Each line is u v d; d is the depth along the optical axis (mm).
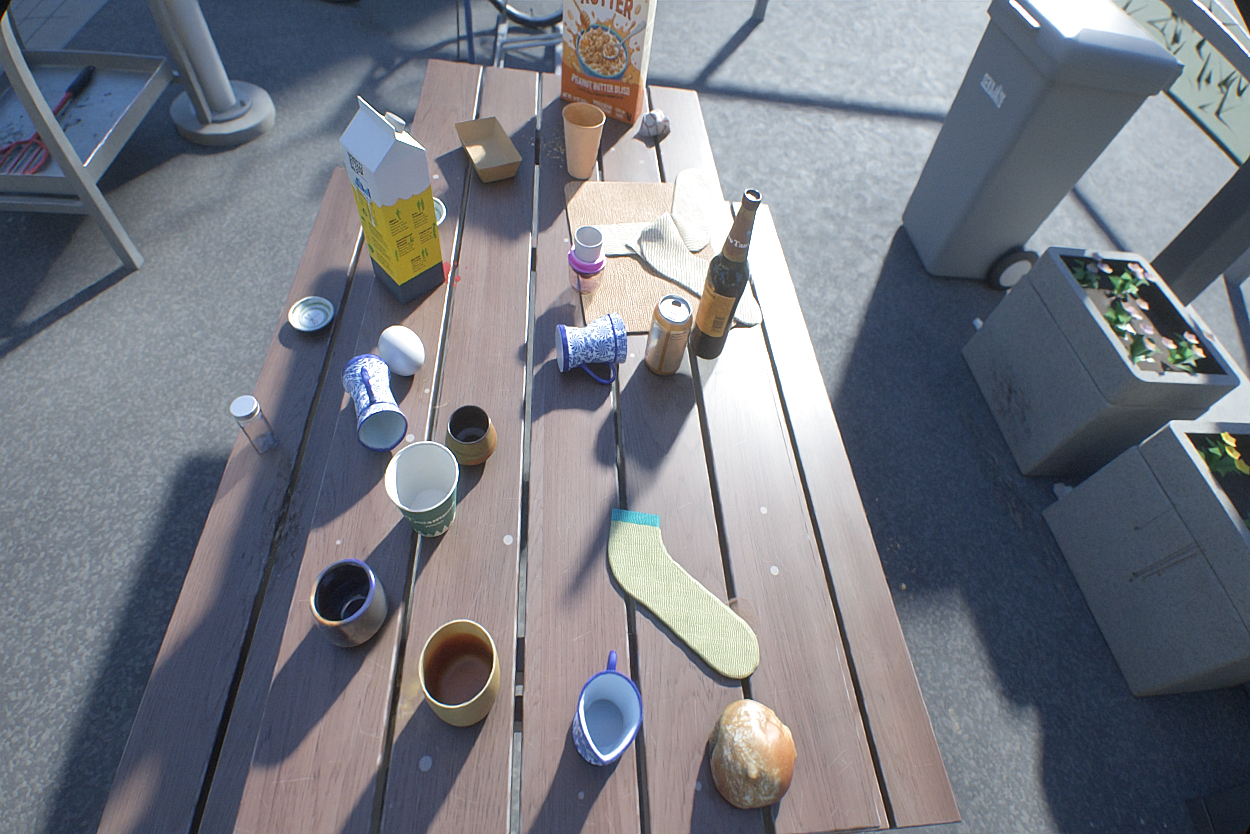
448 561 721
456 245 1050
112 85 1972
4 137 1759
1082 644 1594
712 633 712
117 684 1213
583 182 1190
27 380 1562
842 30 3776
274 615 928
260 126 2269
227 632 905
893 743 960
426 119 1240
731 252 817
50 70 1974
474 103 1302
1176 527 1426
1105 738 1458
